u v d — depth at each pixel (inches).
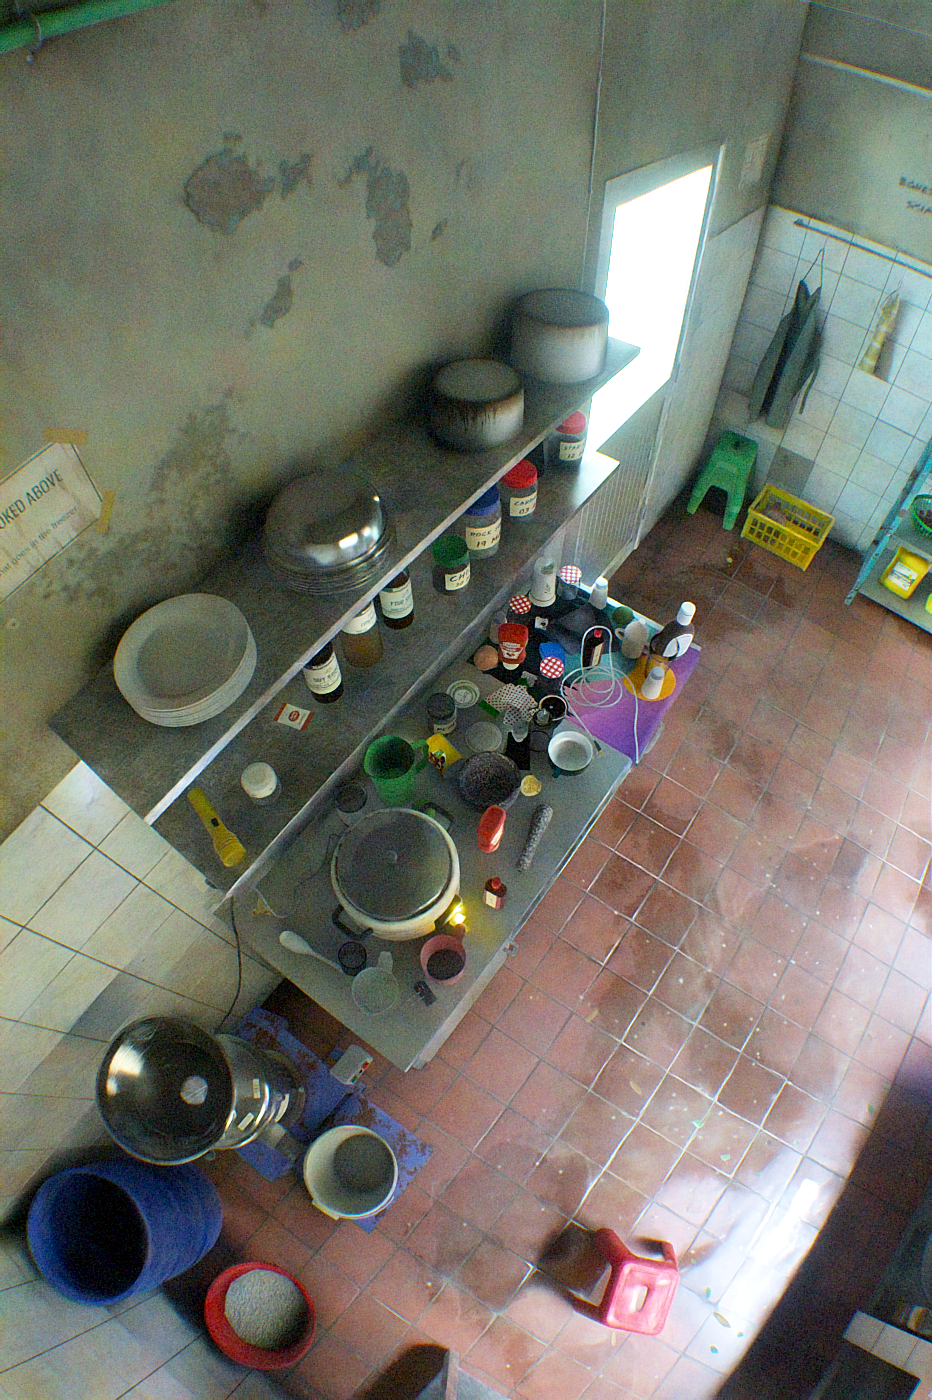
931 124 66.46
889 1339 53.55
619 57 42.50
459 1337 65.88
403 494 44.26
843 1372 56.97
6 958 41.23
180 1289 68.28
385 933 60.06
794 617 123.73
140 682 34.51
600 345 49.16
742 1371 60.61
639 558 132.09
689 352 98.39
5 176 18.65
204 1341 62.00
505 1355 64.37
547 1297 68.43
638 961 91.96
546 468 65.48
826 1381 57.13
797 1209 71.85
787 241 95.65
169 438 33.24
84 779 40.70
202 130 23.85
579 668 79.05
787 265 98.97
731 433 128.09
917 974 87.58
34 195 20.08
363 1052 66.98
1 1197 53.43
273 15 22.08
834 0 60.24
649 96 49.21
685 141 59.43
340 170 31.26
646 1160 77.38
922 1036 82.57
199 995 71.20
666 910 95.70
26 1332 42.83
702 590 127.51
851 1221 70.01
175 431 33.31
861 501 123.73
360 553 38.64
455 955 62.37
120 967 54.65
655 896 96.89
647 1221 73.04
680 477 135.79
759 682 116.06
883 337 94.70
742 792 105.12
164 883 54.59
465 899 66.29
